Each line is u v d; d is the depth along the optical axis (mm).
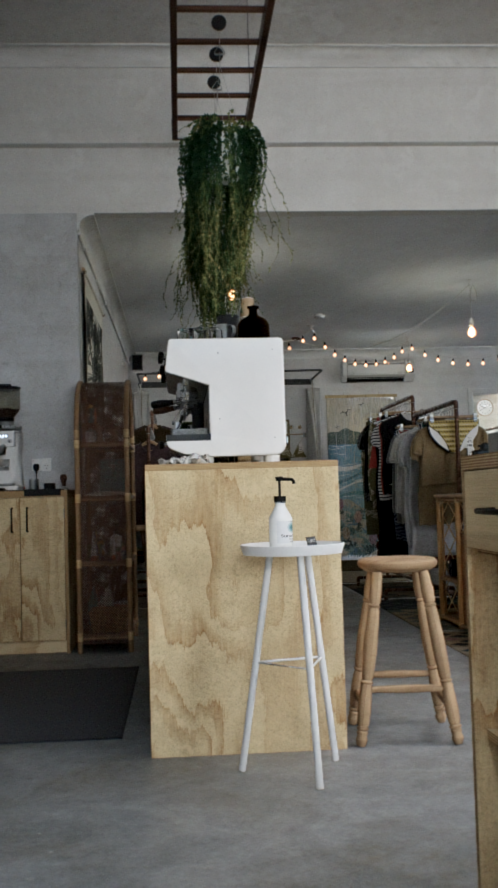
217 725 3202
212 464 3248
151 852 2339
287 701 3221
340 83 6155
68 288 6050
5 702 4105
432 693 3536
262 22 4146
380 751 3186
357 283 8370
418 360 12305
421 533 6943
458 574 5884
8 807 2714
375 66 6164
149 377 12068
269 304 9185
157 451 7904
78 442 5440
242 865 2240
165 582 3216
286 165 6185
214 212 3706
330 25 5821
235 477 3251
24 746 3384
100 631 5401
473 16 5761
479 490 1671
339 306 9384
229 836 2433
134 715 3818
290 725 3218
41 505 5443
